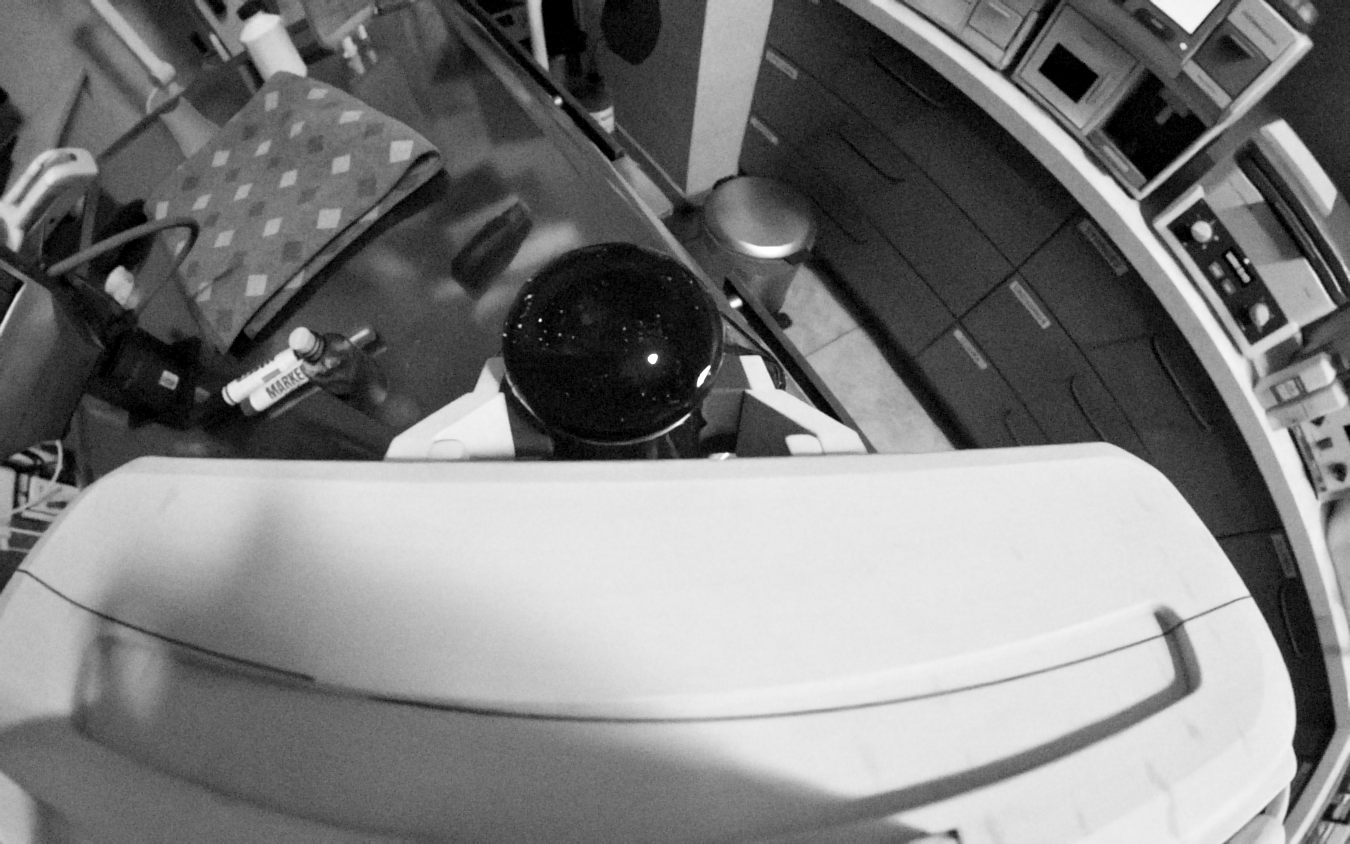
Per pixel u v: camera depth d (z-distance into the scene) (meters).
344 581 0.052
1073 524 0.067
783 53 1.019
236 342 0.365
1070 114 0.617
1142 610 0.056
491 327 0.386
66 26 0.377
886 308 1.315
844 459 0.078
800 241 1.140
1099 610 0.054
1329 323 0.542
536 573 0.057
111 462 0.317
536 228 0.415
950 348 1.183
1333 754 0.370
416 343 0.378
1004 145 0.735
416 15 0.518
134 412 0.330
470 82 0.471
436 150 0.407
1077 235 0.716
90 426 0.323
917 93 0.778
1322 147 0.474
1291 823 0.336
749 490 0.070
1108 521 0.067
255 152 0.404
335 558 0.054
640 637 0.051
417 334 0.380
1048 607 0.055
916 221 1.039
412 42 0.496
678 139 1.328
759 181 1.179
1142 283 0.650
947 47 0.690
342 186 0.391
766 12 0.946
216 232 0.371
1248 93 0.332
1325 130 0.447
